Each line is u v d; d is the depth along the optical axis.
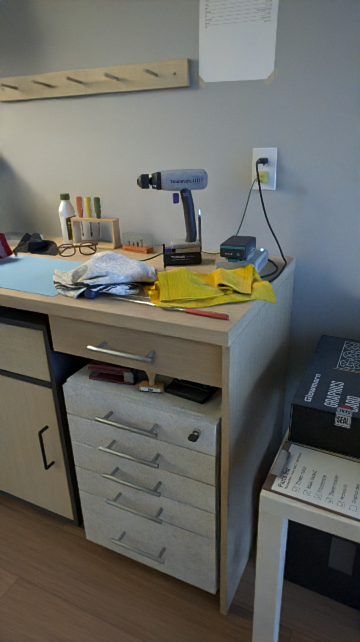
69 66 1.433
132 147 1.440
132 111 1.395
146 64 1.305
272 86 1.194
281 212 1.306
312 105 1.169
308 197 1.258
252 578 1.304
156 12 1.255
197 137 1.334
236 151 1.299
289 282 1.302
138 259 1.370
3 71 1.550
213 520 1.091
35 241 1.509
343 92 1.127
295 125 1.204
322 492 0.855
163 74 1.294
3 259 1.414
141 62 1.326
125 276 1.063
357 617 1.192
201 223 1.432
